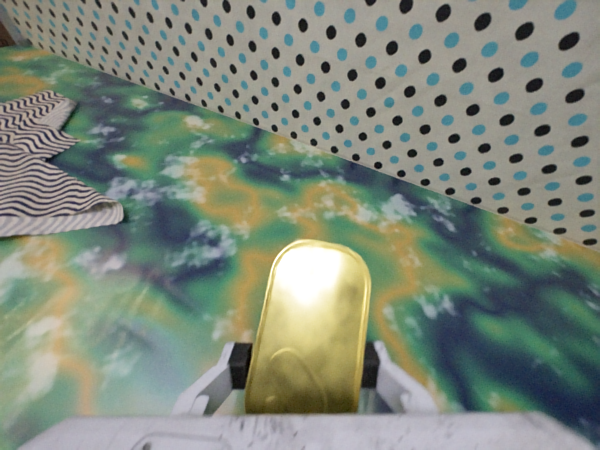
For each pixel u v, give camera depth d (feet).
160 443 0.271
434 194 1.729
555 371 1.055
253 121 2.017
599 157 1.227
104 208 1.345
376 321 1.114
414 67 1.304
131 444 0.270
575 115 1.160
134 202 1.401
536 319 1.202
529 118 1.242
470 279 1.310
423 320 1.140
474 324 1.153
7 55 2.405
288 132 1.943
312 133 1.855
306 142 1.935
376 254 1.349
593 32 0.970
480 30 1.104
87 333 0.962
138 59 2.089
